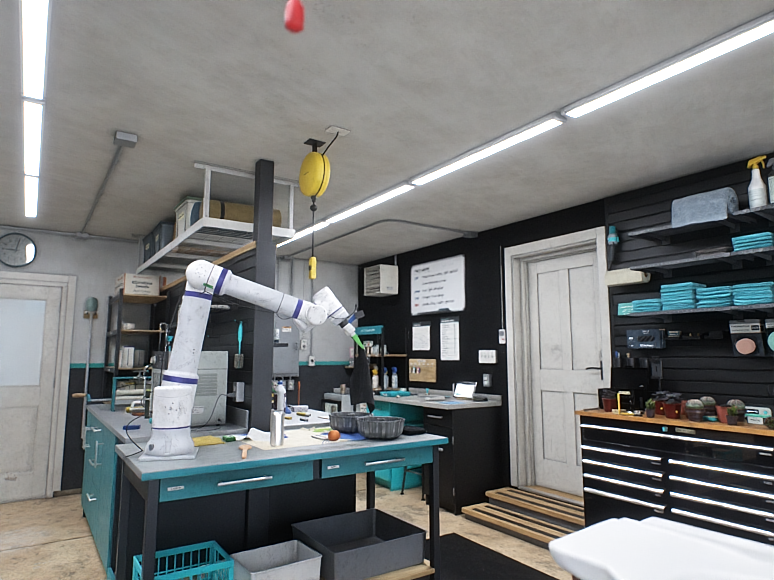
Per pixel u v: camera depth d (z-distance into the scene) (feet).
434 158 10.581
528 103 8.262
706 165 10.977
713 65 7.177
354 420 9.583
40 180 11.913
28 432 15.991
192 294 8.301
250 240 12.582
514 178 11.785
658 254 11.961
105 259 17.602
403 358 19.896
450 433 14.583
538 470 14.946
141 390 13.325
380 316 21.413
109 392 17.258
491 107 8.396
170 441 7.379
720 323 10.783
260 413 9.945
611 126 9.097
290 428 10.379
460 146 9.971
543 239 14.791
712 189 11.141
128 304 17.851
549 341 15.005
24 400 16.008
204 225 10.631
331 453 7.944
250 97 8.067
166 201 13.551
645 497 10.309
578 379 14.077
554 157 10.529
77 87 7.764
